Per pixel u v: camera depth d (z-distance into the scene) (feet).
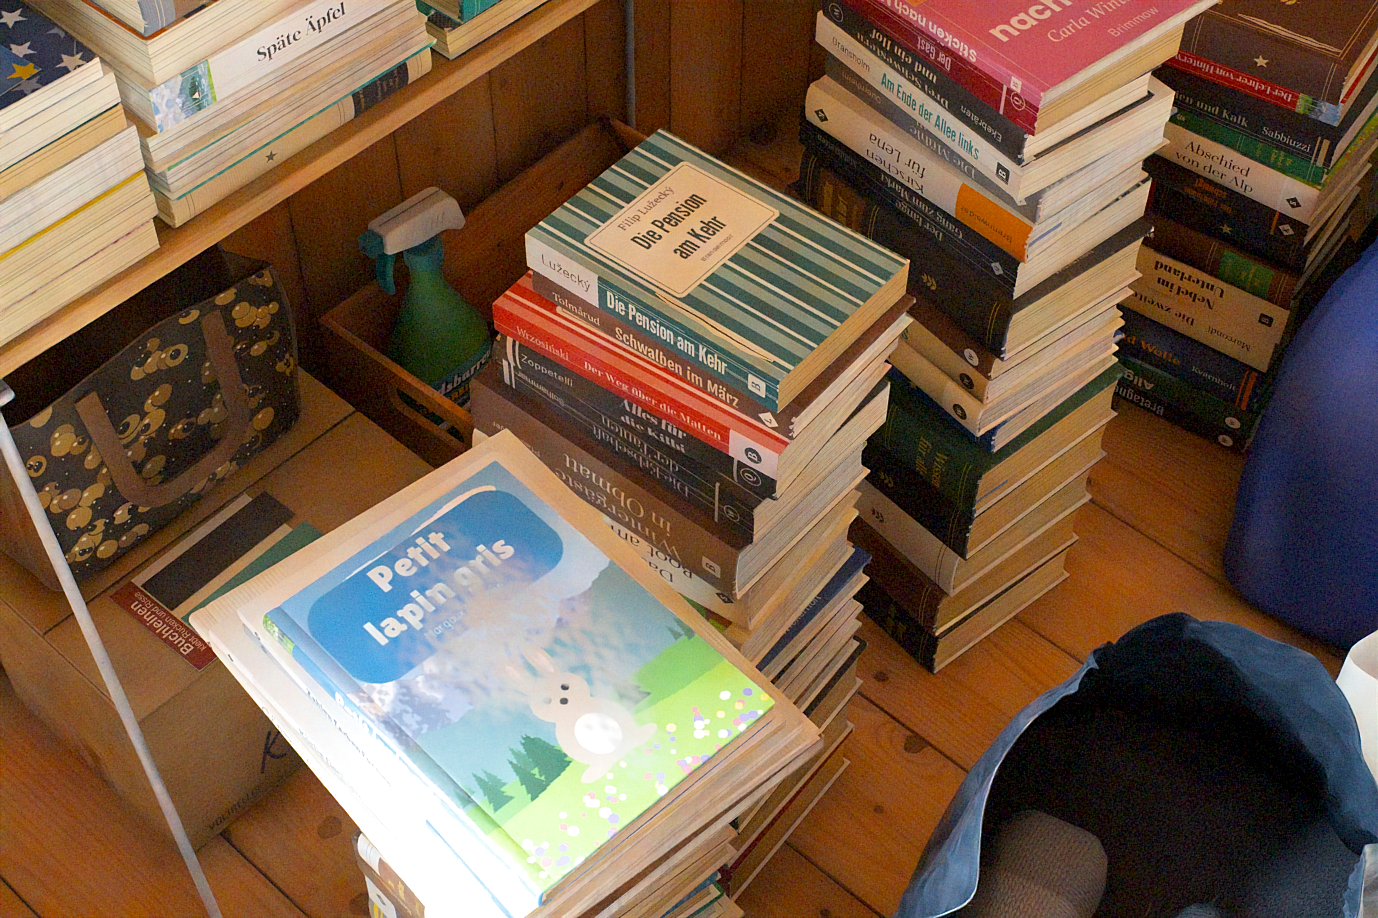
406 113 3.869
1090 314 4.660
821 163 4.663
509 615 3.304
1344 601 5.200
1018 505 5.025
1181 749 3.791
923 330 4.641
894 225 4.533
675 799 3.127
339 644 3.265
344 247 5.523
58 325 3.461
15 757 5.172
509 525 3.433
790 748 3.329
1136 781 3.751
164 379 4.600
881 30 4.218
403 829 3.159
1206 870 3.629
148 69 3.351
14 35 3.291
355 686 3.213
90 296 3.499
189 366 4.645
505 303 3.882
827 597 4.380
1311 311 4.950
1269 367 5.667
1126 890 3.606
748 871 4.924
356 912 4.889
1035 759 3.779
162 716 4.572
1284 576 5.310
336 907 4.898
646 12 6.026
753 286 3.703
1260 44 4.959
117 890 4.922
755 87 6.737
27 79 3.216
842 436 3.932
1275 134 5.068
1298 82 4.965
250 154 3.630
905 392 4.891
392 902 4.077
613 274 3.721
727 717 3.177
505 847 3.020
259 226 5.212
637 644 3.270
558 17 4.074
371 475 4.999
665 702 3.195
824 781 5.100
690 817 3.193
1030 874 3.413
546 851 3.016
